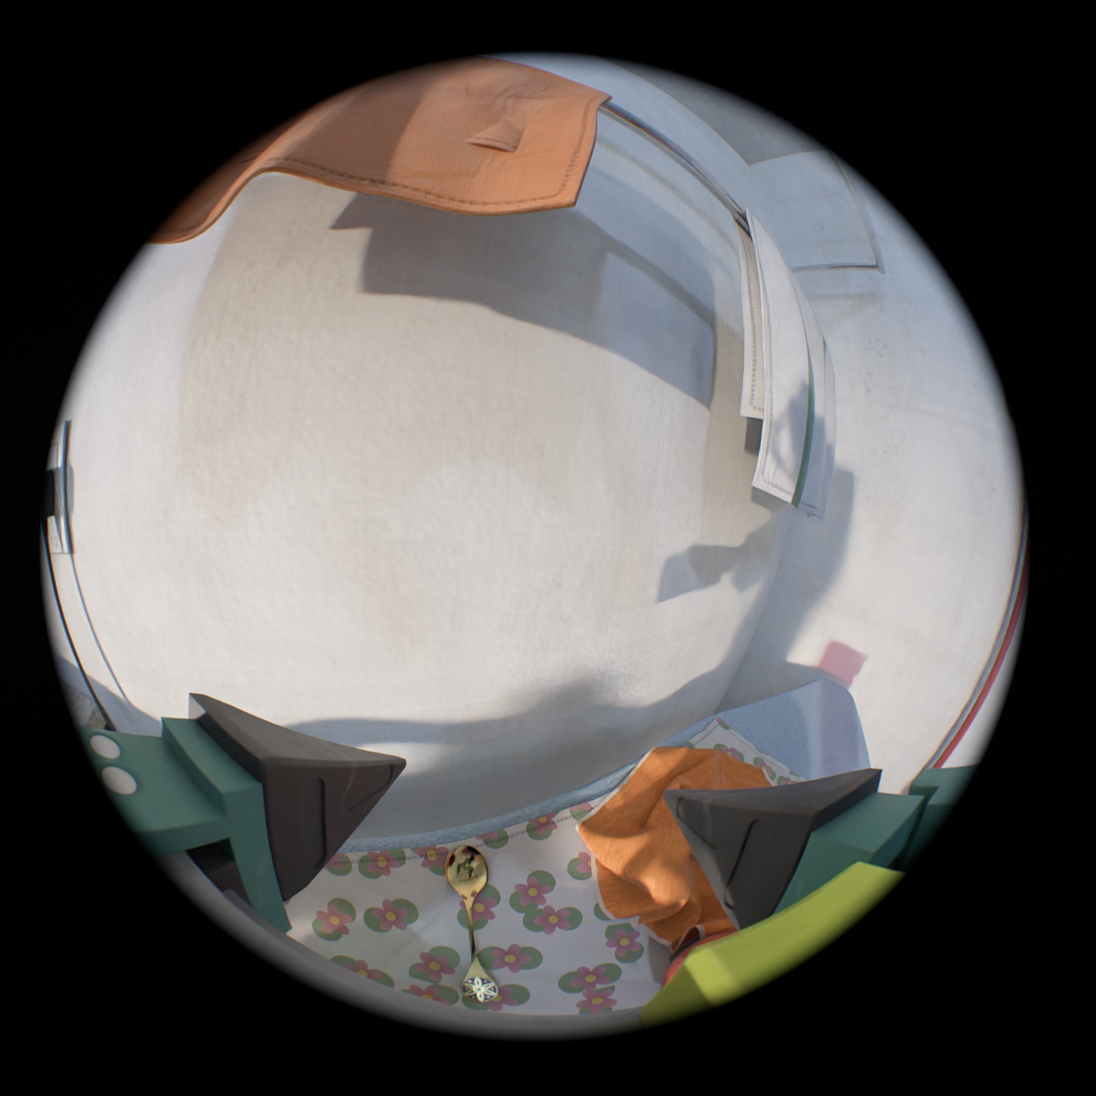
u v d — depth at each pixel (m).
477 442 0.169
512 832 0.155
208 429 0.086
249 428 0.102
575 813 0.176
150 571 0.075
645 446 0.229
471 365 0.152
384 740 0.197
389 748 0.202
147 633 0.074
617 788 0.199
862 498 0.322
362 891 0.073
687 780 0.184
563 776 0.348
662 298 0.192
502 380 0.163
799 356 0.133
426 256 0.112
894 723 0.182
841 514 0.370
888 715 0.204
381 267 0.104
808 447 0.160
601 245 0.152
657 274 0.182
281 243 0.061
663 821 0.148
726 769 0.204
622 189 0.131
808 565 0.443
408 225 0.096
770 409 0.155
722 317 0.234
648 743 0.452
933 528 0.169
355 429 0.134
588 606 0.252
